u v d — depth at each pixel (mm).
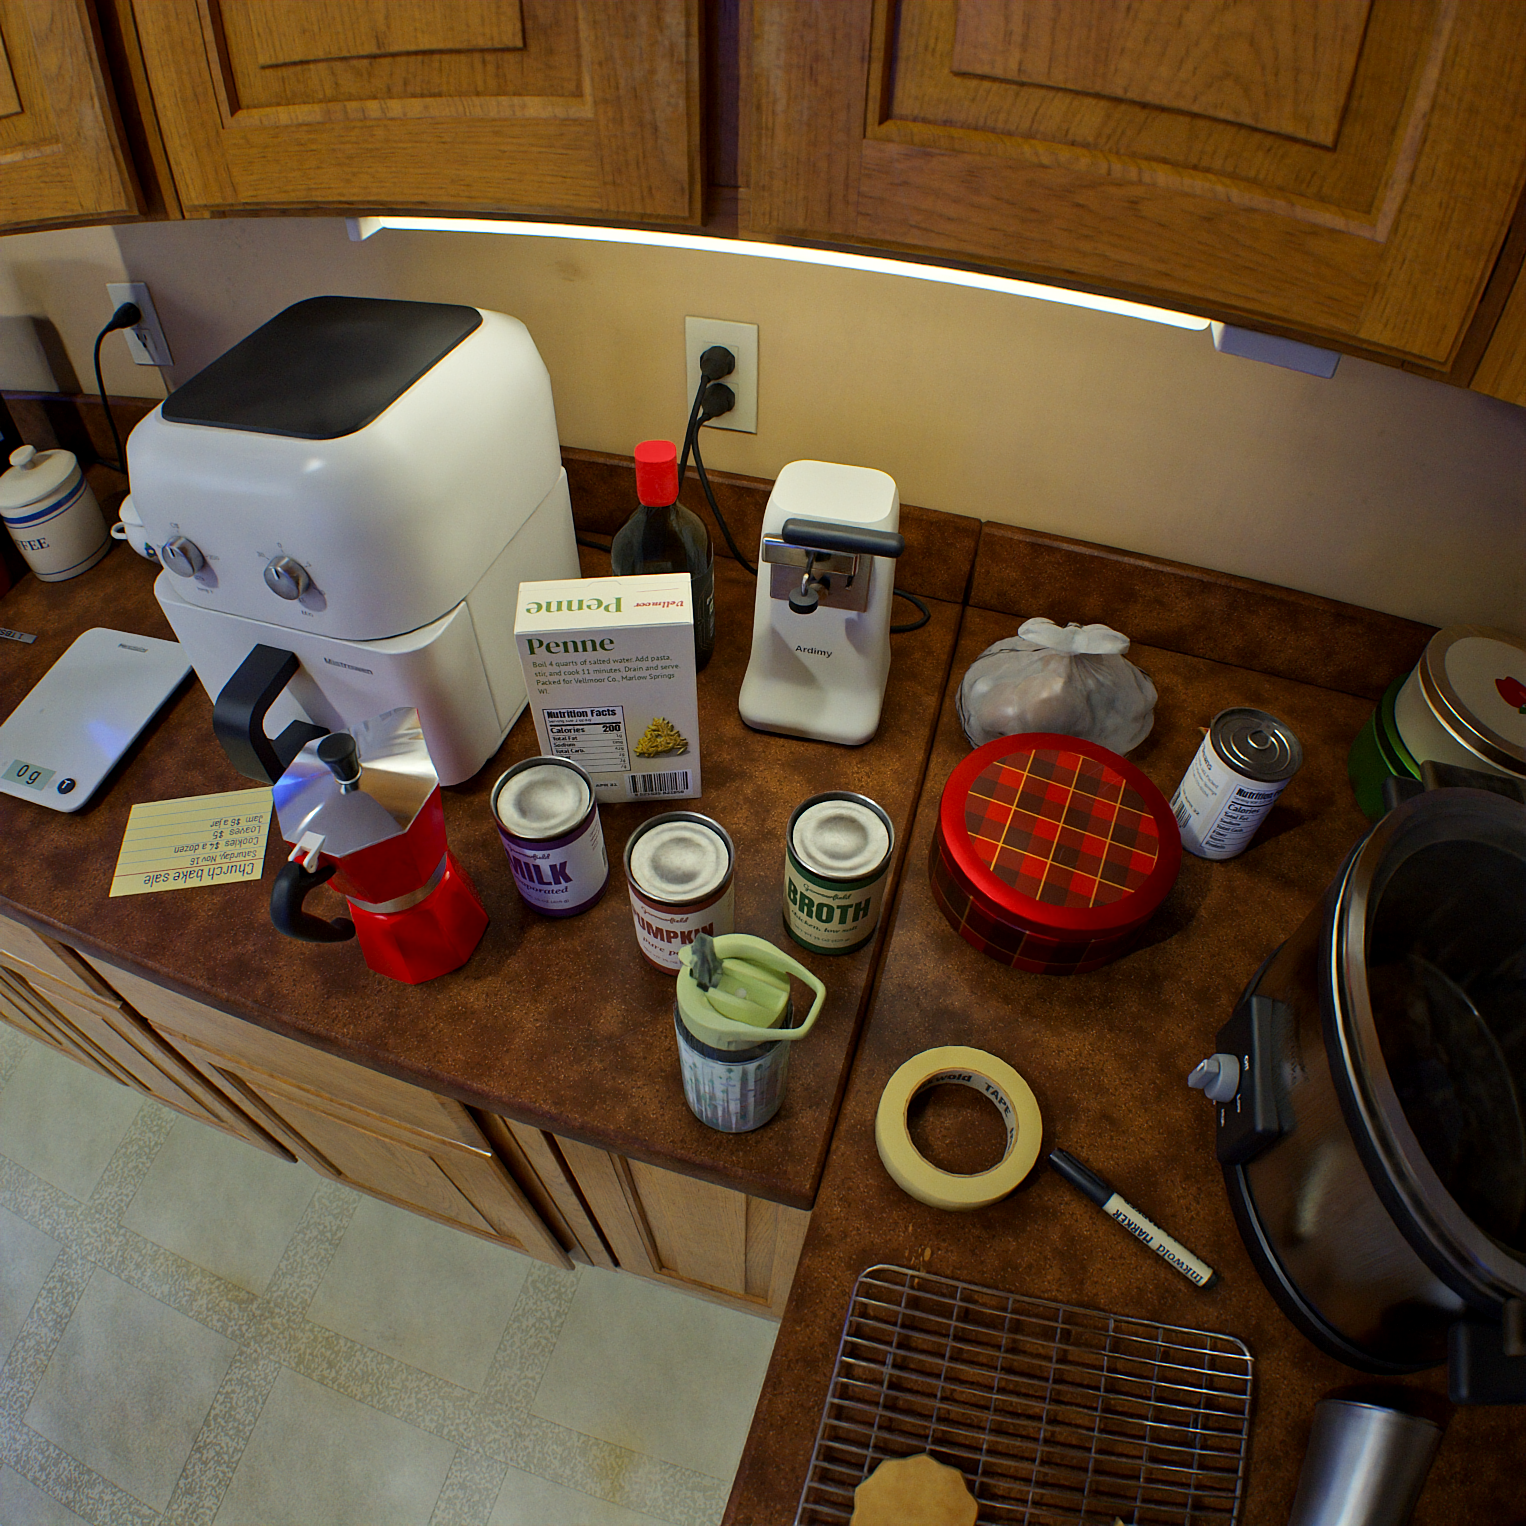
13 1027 1454
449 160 473
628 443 984
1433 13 291
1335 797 839
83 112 482
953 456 890
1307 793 841
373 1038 684
